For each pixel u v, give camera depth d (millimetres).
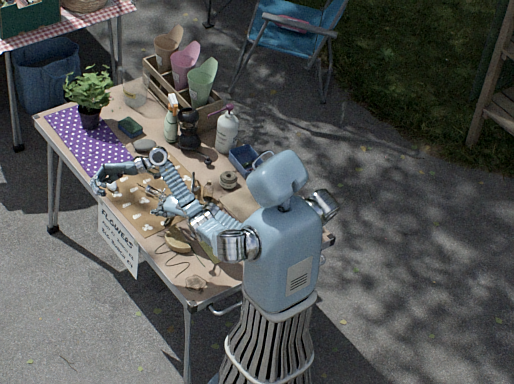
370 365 4904
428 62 6494
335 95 6195
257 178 3563
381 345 4988
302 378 4170
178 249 4292
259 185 3567
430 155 5921
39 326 4869
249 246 3657
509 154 5993
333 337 4991
